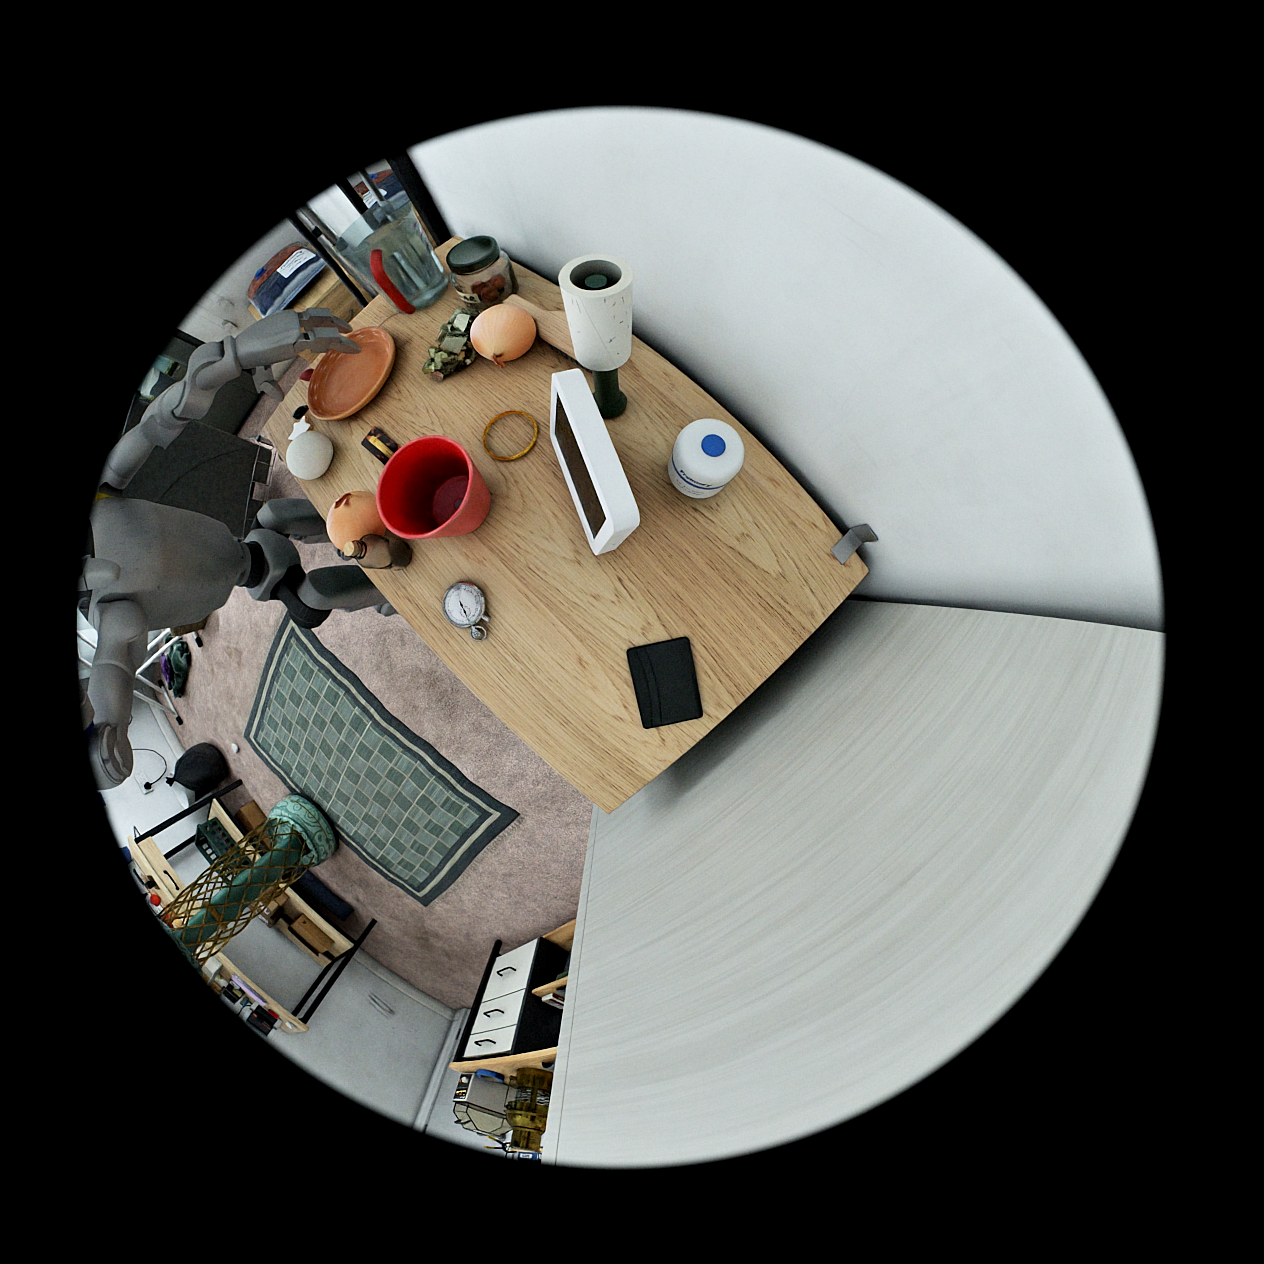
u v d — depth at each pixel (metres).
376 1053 0.988
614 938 0.310
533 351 0.377
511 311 0.303
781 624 0.418
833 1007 0.122
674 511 0.404
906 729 0.258
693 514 0.404
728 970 0.197
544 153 0.145
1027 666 0.180
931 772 0.206
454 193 0.246
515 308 0.306
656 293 0.293
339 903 1.467
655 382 0.383
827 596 0.413
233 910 0.699
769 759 0.391
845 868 0.206
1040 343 0.072
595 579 0.415
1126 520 0.081
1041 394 0.095
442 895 1.465
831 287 0.159
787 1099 0.081
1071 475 0.108
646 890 0.351
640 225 0.206
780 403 0.324
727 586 0.414
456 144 0.143
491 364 0.380
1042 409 0.101
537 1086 0.594
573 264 0.176
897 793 0.220
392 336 0.369
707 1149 0.067
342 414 0.360
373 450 0.390
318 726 1.356
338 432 0.390
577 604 0.419
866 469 0.300
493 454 0.389
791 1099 0.080
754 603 0.416
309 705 1.344
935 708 0.245
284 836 1.256
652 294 0.299
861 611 0.466
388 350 0.363
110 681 0.157
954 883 0.131
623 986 0.241
